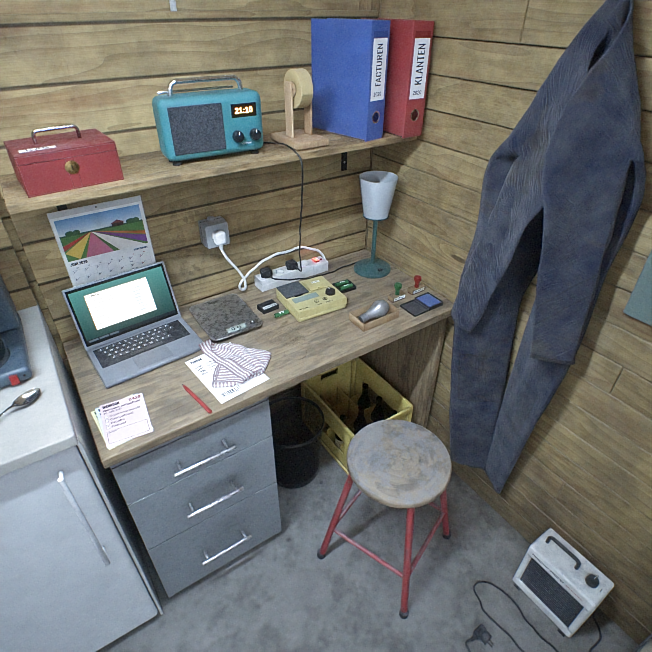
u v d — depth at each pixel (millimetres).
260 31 1241
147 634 1394
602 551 1375
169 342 1334
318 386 2047
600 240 965
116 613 1280
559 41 1011
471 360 1446
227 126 1128
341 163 1606
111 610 1260
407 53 1248
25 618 1088
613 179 892
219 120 1109
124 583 1234
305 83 1185
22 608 1067
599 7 924
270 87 1333
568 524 1456
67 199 965
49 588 1085
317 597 1490
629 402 1152
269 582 1528
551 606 1407
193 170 1099
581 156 878
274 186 1504
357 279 1674
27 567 1015
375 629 1413
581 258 995
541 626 1420
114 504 1225
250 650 1363
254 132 1155
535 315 1107
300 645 1376
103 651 1354
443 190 1443
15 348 1045
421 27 1216
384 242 1780
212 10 1195
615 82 814
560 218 948
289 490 1819
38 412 937
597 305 1141
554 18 1003
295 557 1598
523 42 1079
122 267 1339
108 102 1122
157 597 1476
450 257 1512
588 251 986
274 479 1451
